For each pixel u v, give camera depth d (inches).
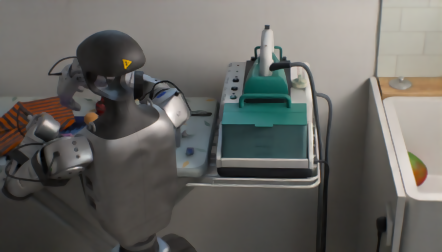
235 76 73.23
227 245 96.40
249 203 92.19
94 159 53.15
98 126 54.19
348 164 87.51
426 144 78.33
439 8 75.29
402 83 77.92
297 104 66.44
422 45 77.72
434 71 79.26
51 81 85.07
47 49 82.79
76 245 98.98
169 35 80.37
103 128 53.82
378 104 74.46
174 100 58.43
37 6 79.96
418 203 60.00
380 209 70.45
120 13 79.48
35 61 83.80
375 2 76.04
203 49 80.92
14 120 75.34
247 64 75.63
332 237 93.95
